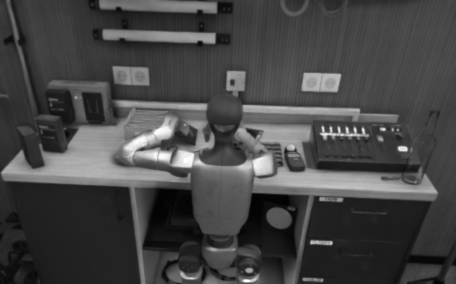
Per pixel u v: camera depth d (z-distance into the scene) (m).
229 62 1.963
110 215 1.801
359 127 1.836
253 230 2.042
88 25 1.905
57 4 1.861
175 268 2.382
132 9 1.776
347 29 1.849
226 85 1.991
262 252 1.933
